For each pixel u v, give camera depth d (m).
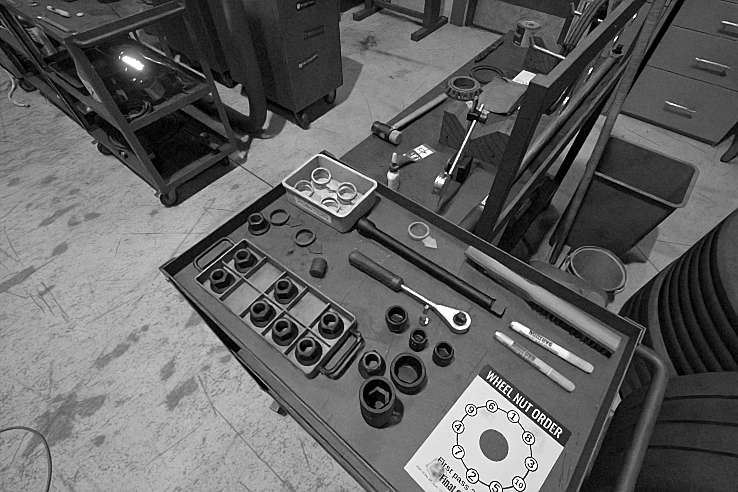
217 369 1.448
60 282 1.696
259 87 1.971
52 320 1.580
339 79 2.389
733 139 2.319
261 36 1.994
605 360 0.604
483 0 3.131
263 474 1.233
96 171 2.161
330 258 0.732
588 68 1.382
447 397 0.570
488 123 1.173
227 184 2.089
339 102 2.592
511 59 1.427
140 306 1.619
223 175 2.135
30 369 1.451
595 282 1.636
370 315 0.656
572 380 0.585
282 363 0.604
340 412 0.558
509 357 0.608
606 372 0.592
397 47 3.094
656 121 2.363
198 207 1.981
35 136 2.368
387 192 0.817
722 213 1.938
